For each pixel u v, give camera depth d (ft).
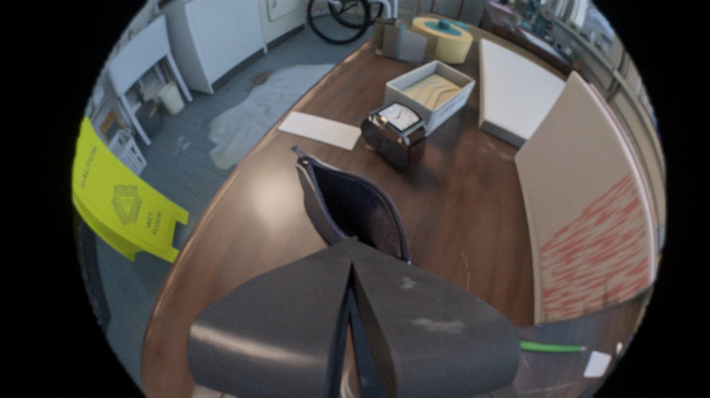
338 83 0.935
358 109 0.848
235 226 0.576
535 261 0.570
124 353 1.375
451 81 0.903
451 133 0.826
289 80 4.754
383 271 0.170
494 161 0.777
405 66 1.068
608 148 0.315
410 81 0.837
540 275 0.527
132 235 1.783
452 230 0.624
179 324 0.414
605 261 0.291
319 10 7.556
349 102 0.867
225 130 3.916
